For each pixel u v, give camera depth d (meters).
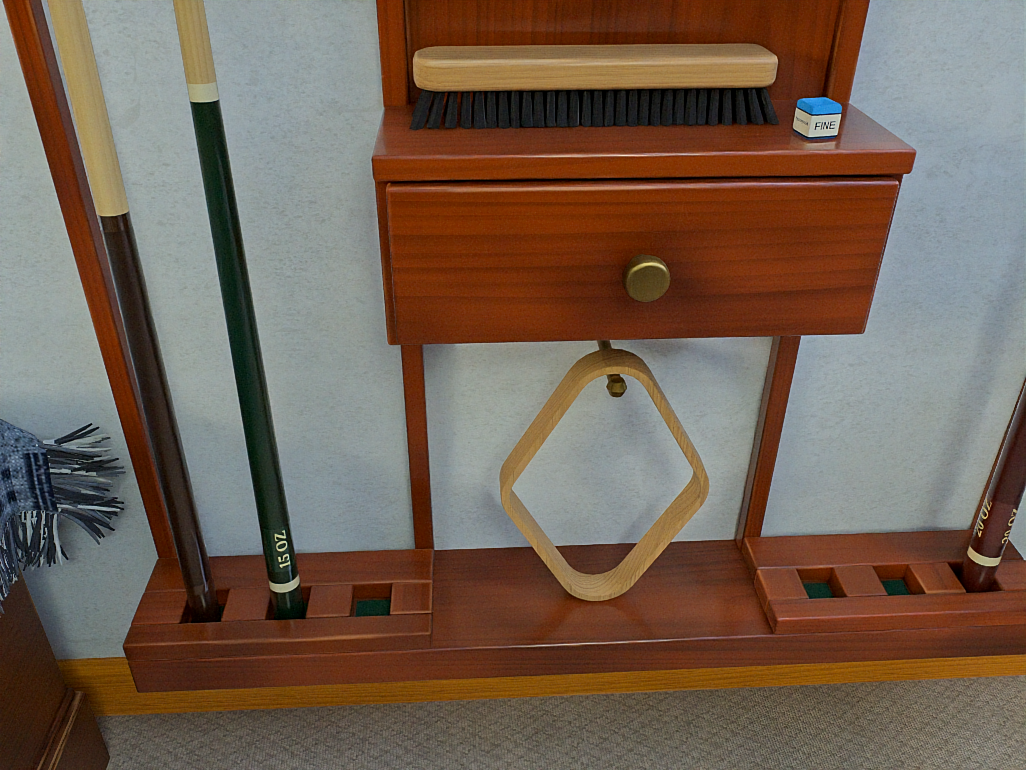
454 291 0.635
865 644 0.876
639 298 0.613
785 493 0.949
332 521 0.933
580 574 0.910
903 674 1.100
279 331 0.810
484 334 0.655
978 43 0.709
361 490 0.913
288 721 1.049
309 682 0.858
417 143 0.606
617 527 0.961
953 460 0.939
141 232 0.752
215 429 0.863
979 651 0.892
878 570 0.919
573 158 0.591
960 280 0.823
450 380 0.849
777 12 0.676
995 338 0.860
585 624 0.872
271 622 0.842
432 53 0.625
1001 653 0.895
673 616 0.882
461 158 0.587
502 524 0.949
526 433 0.810
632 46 0.649
